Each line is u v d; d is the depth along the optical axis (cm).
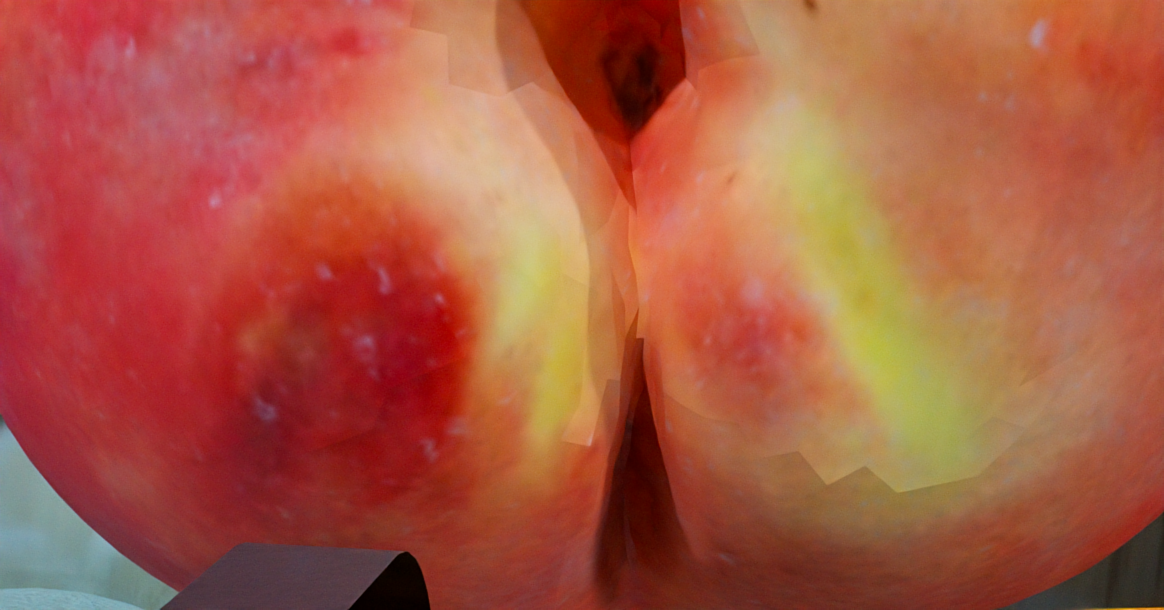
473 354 12.4
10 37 12.8
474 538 13.2
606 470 13.3
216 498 13.0
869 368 12.8
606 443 13.2
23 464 20.4
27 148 12.9
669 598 15.1
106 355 12.9
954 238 12.5
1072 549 14.0
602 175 13.2
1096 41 12.2
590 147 13.2
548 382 12.8
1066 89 12.2
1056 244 12.6
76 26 12.5
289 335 12.3
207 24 12.2
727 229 12.8
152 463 13.1
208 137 12.3
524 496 13.0
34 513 20.4
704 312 12.9
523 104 12.9
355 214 12.1
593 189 13.1
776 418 12.9
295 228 12.1
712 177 13.0
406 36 12.3
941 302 12.7
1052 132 12.3
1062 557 14.0
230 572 5.5
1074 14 12.1
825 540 13.4
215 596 5.3
